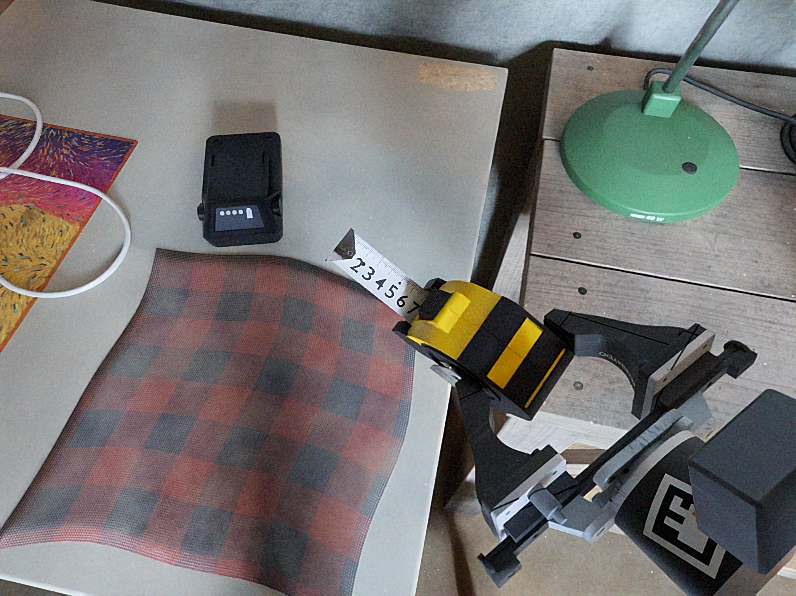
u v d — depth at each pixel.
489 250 1.031
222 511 0.383
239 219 0.475
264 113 0.583
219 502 0.386
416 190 0.532
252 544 0.373
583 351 0.303
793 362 0.422
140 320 0.458
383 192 0.530
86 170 0.540
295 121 0.578
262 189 0.482
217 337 0.450
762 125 0.549
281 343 0.448
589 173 0.497
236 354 0.442
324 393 0.426
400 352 0.444
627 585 1.050
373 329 0.455
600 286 0.455
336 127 0.574
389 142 0.564
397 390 0.428
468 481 0.777
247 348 0.445
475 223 0.512
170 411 0.419
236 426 0.413
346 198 0.526
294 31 0.698
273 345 0.447
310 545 0.372
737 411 0.403
